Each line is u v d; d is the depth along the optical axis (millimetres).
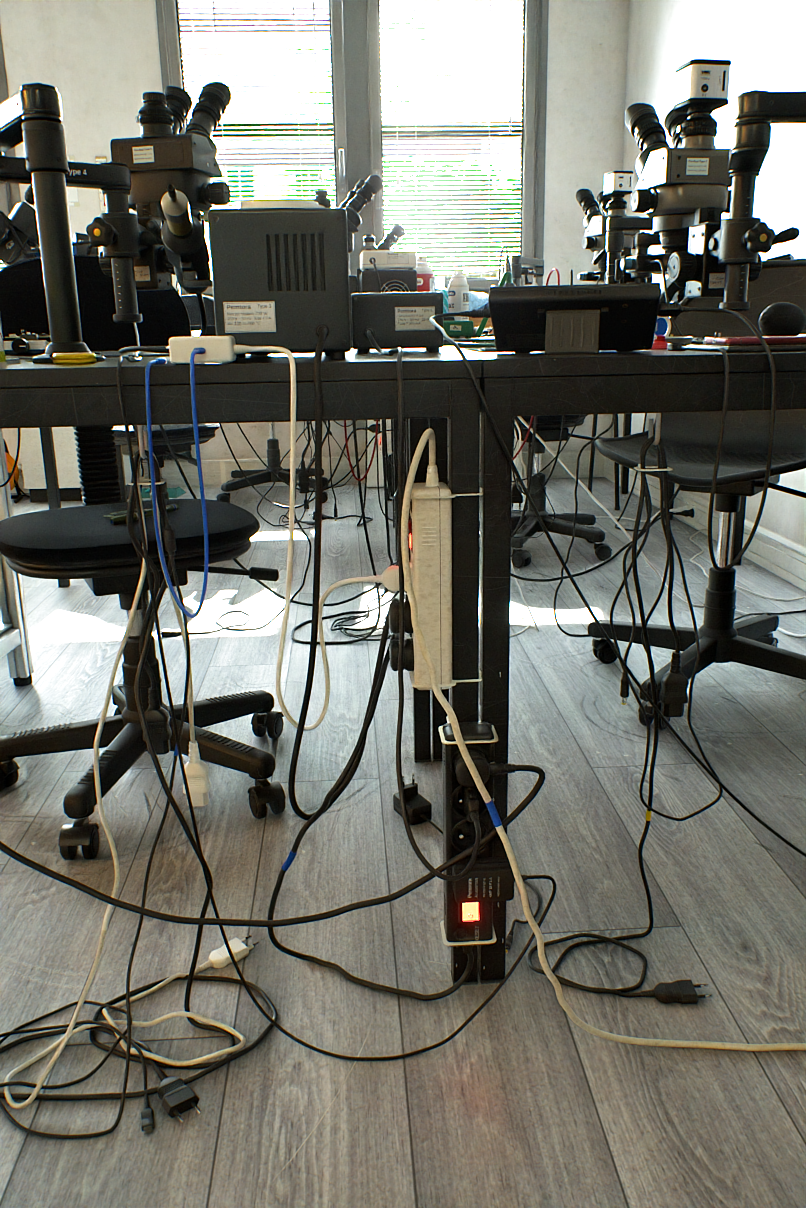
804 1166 929
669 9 3988
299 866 1463
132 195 1487
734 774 1733
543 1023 1125
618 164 4706
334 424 4966
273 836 1551
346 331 1024
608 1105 1006
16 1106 1007
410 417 1000
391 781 1730
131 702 1678
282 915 1342
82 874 1452
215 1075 1056
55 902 1382
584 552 3425
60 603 2905
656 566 3211
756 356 1002
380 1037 1108
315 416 981
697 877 1415
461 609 1059
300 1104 1015
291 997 1177
